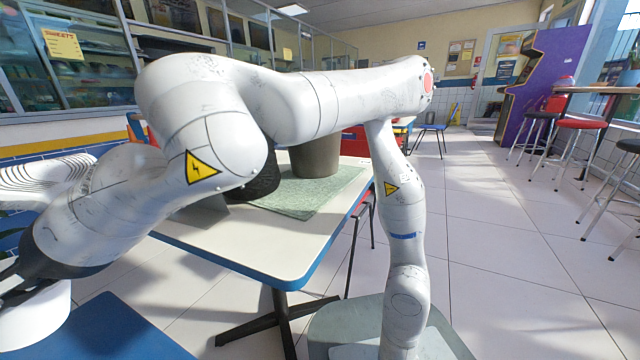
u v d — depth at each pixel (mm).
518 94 3453
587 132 2754
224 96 151
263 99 196
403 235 425
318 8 5005
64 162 210
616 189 1345
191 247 430
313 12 5241
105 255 196
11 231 1137
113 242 188
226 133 139
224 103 148
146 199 155
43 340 558
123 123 1672
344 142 1371
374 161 402
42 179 190
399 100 290
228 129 141
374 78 258
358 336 683
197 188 149
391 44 6408
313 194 608
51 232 174
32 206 184
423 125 3547
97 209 165
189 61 147
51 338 562
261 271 356
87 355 521
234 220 505
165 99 138
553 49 3119
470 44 5611
